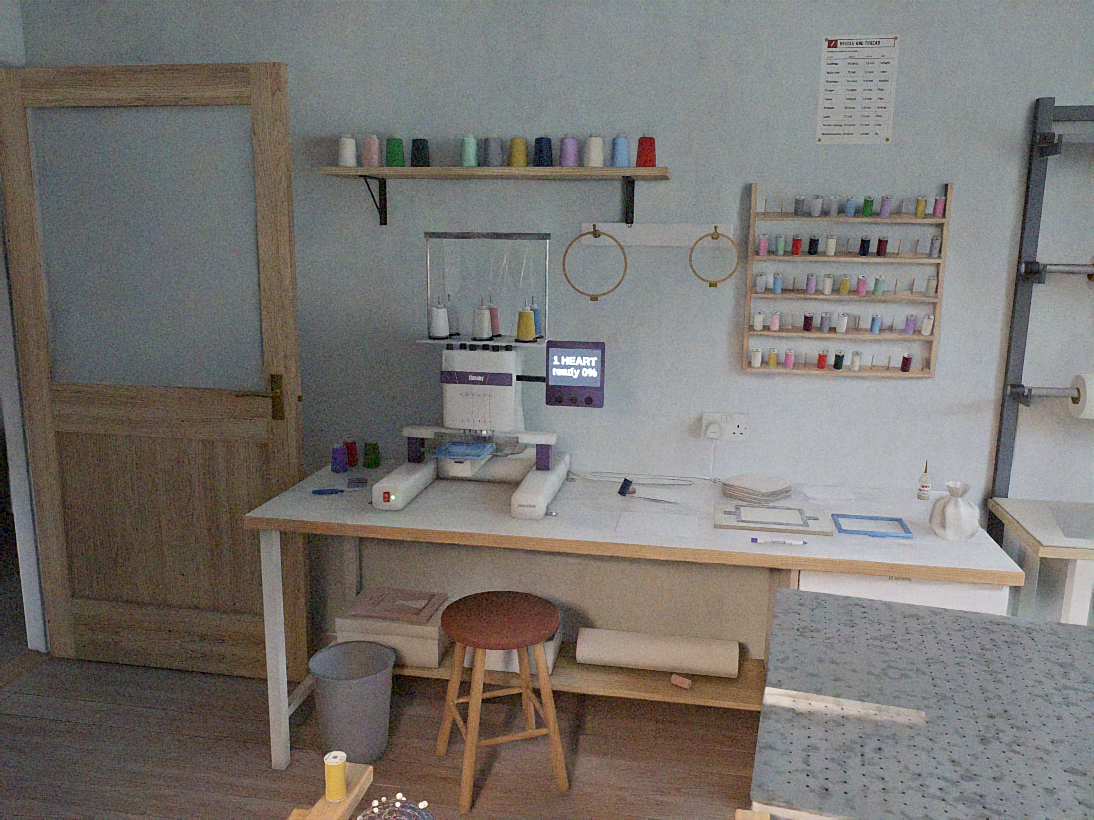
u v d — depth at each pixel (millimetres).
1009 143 2458
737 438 2711
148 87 2689
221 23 2780
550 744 2405
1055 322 2525
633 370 2762
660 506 2466
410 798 2402
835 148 2538
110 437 2959
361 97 2747
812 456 2716
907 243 2553
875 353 2626
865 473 2698
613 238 2640
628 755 2615
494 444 2639
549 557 2929
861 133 2518
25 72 2749
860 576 2115
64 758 2561
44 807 2344
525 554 2942
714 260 2656
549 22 2609
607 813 2351
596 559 2902
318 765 2545
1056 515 2432
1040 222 2454
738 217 2621
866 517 2373
